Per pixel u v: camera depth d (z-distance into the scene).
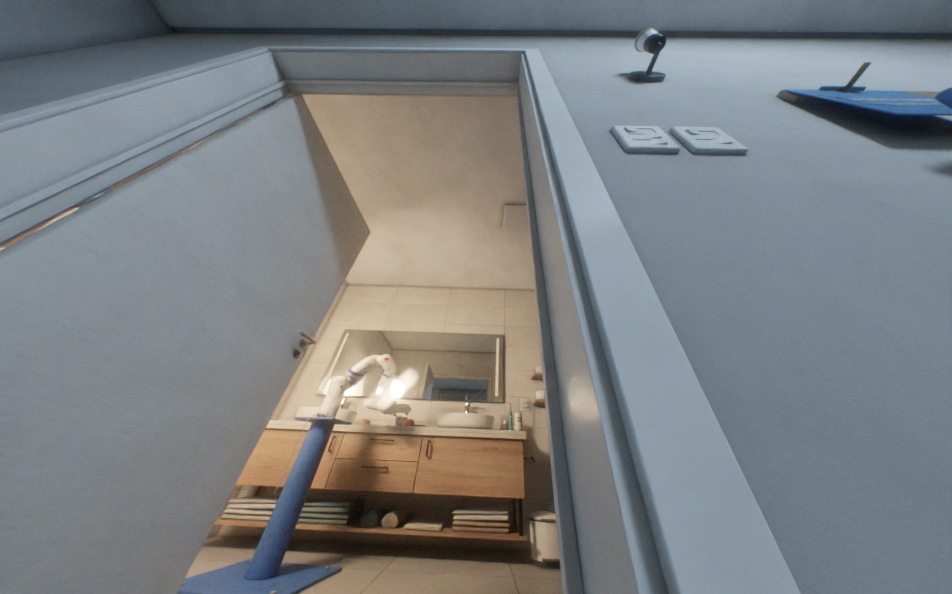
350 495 2.115
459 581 1.343
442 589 1.244
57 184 0.592
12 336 0.523
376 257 3.104
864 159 0.460
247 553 1.607
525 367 2.818
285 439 1.963
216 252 0.899
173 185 0.775
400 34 1.513
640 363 0.201
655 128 0.531
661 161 0.453
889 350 0.222
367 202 2.464
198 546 0.868
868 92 0.656
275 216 1.132
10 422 0.524
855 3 1.340
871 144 0.502
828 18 1.387
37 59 1.019
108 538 0.663
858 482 0.163
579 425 0.225
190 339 0.829
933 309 0.249
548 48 1.210
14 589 0.534
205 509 0.887
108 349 0.654
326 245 1.473
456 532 1.675
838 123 0.577
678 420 0.175
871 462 0.170
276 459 1.881
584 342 0.226
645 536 0.147
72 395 0.600
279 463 1.865
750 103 0.670
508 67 1.150
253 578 1.221
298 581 1.226
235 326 0.971
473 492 1.762
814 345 0.224
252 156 1.019
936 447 0.175
